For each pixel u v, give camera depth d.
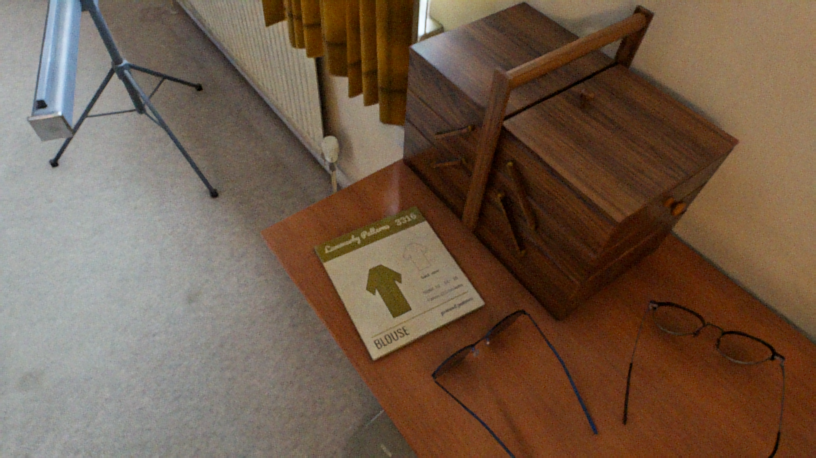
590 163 0.495
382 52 0.763
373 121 1.320
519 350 0.582
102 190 1.680
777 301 0.636
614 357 0.581
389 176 0.739
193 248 1.554
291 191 1.707
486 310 0.612
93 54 2.121
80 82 2.009
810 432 0.539
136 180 1.712
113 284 1.469
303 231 0.673
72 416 1.245
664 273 0.654
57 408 1.255
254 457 1.203
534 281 0.607
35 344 1.352
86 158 1.764
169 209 1.642
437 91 0.597
